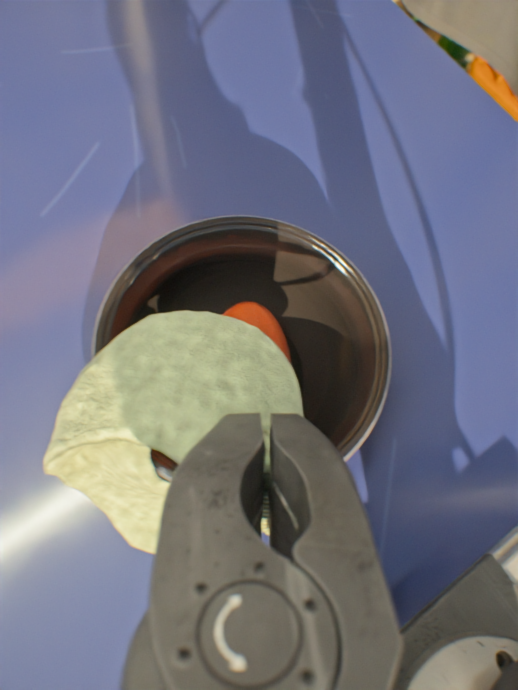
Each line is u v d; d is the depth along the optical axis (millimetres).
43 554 295
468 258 386
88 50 432
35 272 357
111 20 446
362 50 455
